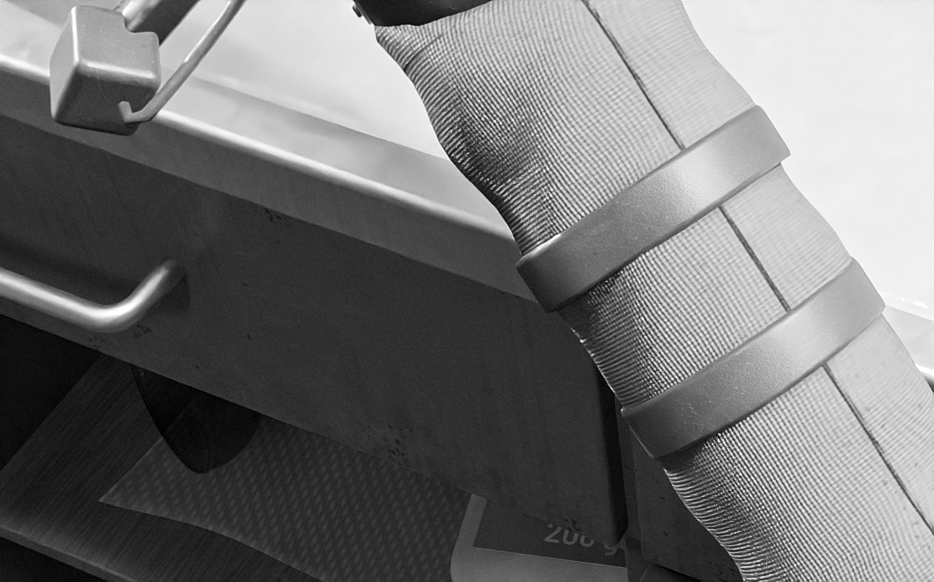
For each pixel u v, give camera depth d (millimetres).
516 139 431
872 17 601
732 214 434
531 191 434
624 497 674
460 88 430
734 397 434
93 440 1054
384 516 1022
